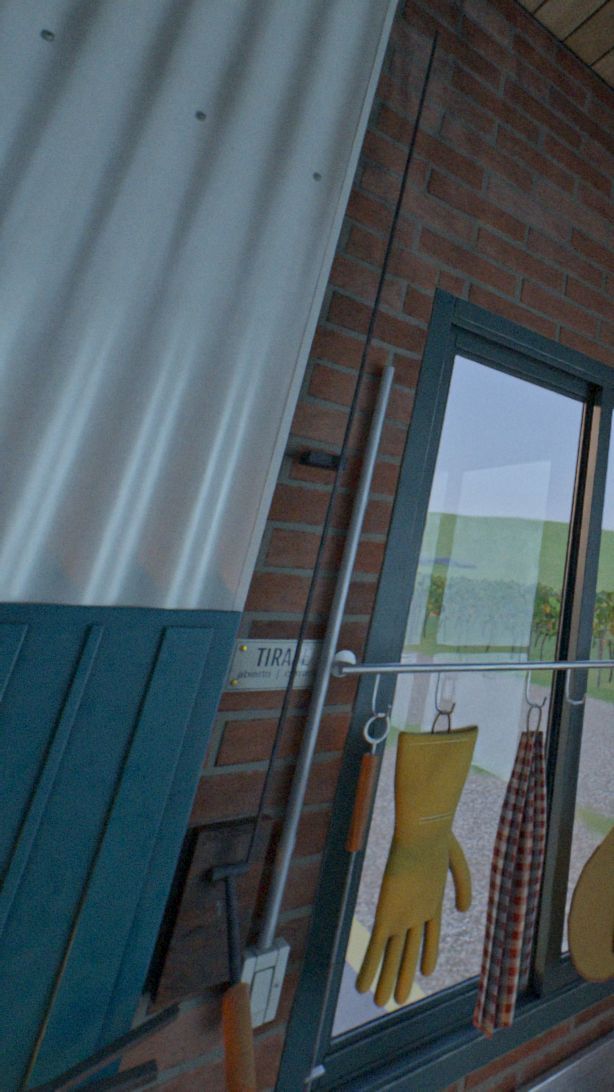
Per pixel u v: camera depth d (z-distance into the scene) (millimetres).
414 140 1126
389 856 877
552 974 1155
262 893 841
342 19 1025
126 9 805
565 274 1442
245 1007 669
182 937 754
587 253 1503
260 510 825
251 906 807
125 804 676
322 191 966
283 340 891
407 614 1099
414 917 881
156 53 828
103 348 741
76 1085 624
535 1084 1065
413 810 900
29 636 646
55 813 641
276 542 915
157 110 808
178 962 748
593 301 1495
